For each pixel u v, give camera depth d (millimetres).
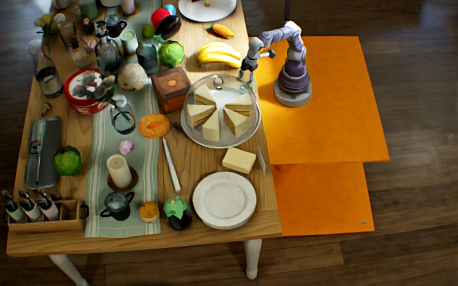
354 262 2326
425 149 2687
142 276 2325
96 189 1741
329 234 2419
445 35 3232
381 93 2932
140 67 1945
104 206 1701
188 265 2353
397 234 2398
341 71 2256
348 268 2310
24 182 1767
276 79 2176
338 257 2346
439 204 2482
